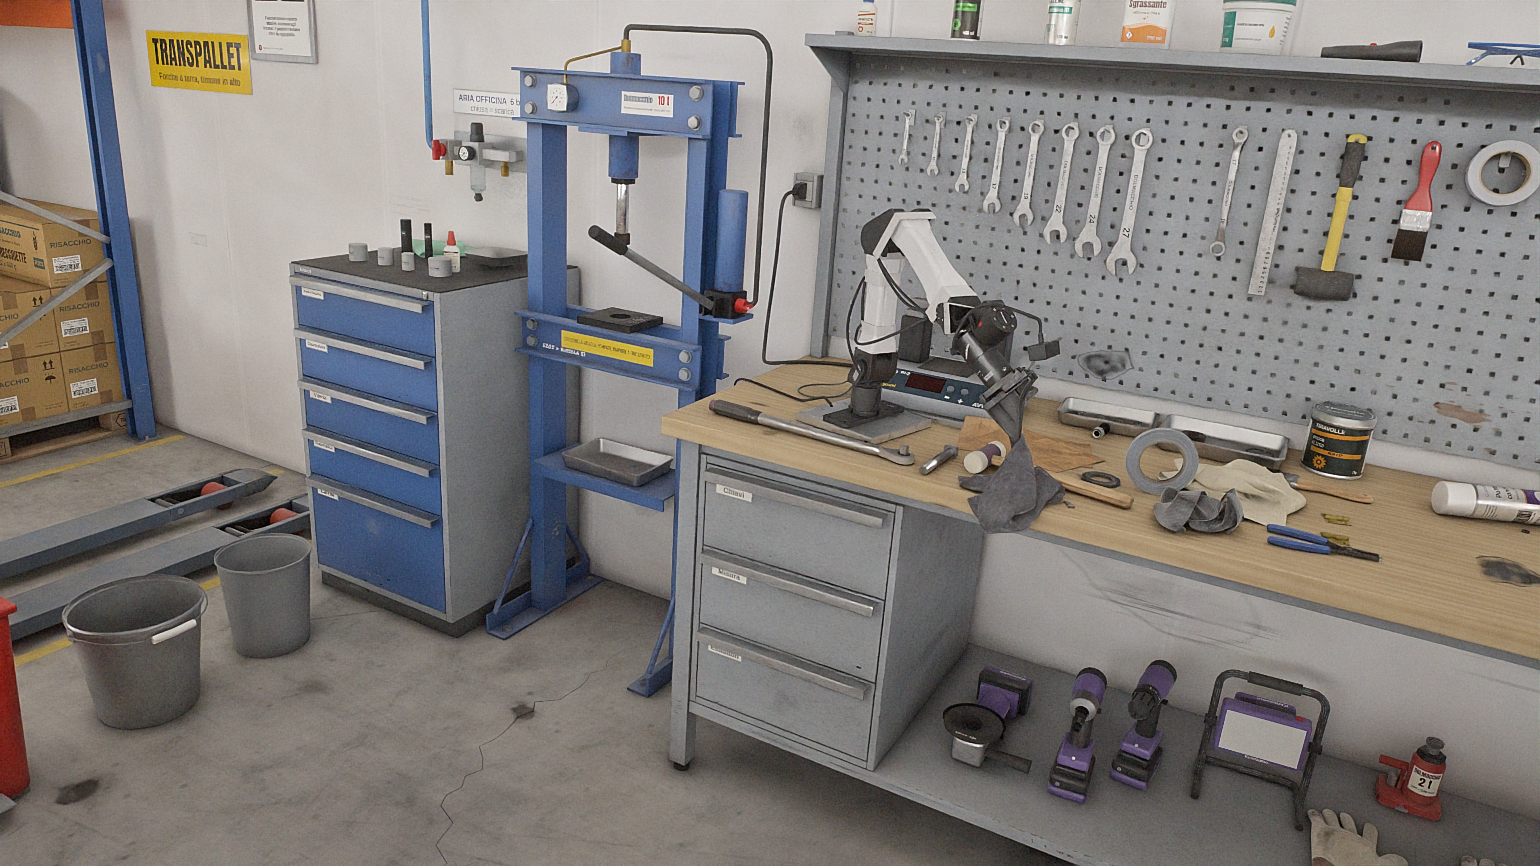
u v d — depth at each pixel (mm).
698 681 2316
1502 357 1954
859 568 2032
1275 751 2075
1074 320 2339
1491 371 1968
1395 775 2154
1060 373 2385
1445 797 2172
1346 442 2004
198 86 3704
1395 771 2155
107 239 3913
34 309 3764
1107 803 2090
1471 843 2035
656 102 2428
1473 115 1884
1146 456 2085
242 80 3578
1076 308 2330
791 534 2092
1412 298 2004
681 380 2594
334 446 2883
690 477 2178
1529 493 1836
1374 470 2093
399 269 2819
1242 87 2058
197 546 3150
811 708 2177
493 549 2956
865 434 2049
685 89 2382
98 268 3906
